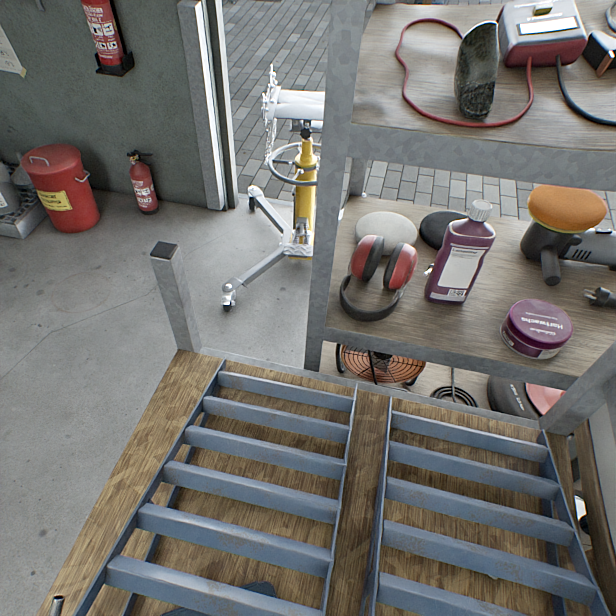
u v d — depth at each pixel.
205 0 1.842
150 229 2.504
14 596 1.402
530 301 0.821
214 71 2.048
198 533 0.529
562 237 0.887
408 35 0.717
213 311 2.128
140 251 2.391
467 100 0.537
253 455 0.638
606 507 0.656
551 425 0.725
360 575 0.607
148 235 2.472
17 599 1.397
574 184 0.534
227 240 2.446
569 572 0.528
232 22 4.502
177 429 0.741
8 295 2.194
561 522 0.582
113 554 0.500
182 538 0.534
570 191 0.881
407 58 0.664
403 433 0.735
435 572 0.609
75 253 2.381
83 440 1.722
